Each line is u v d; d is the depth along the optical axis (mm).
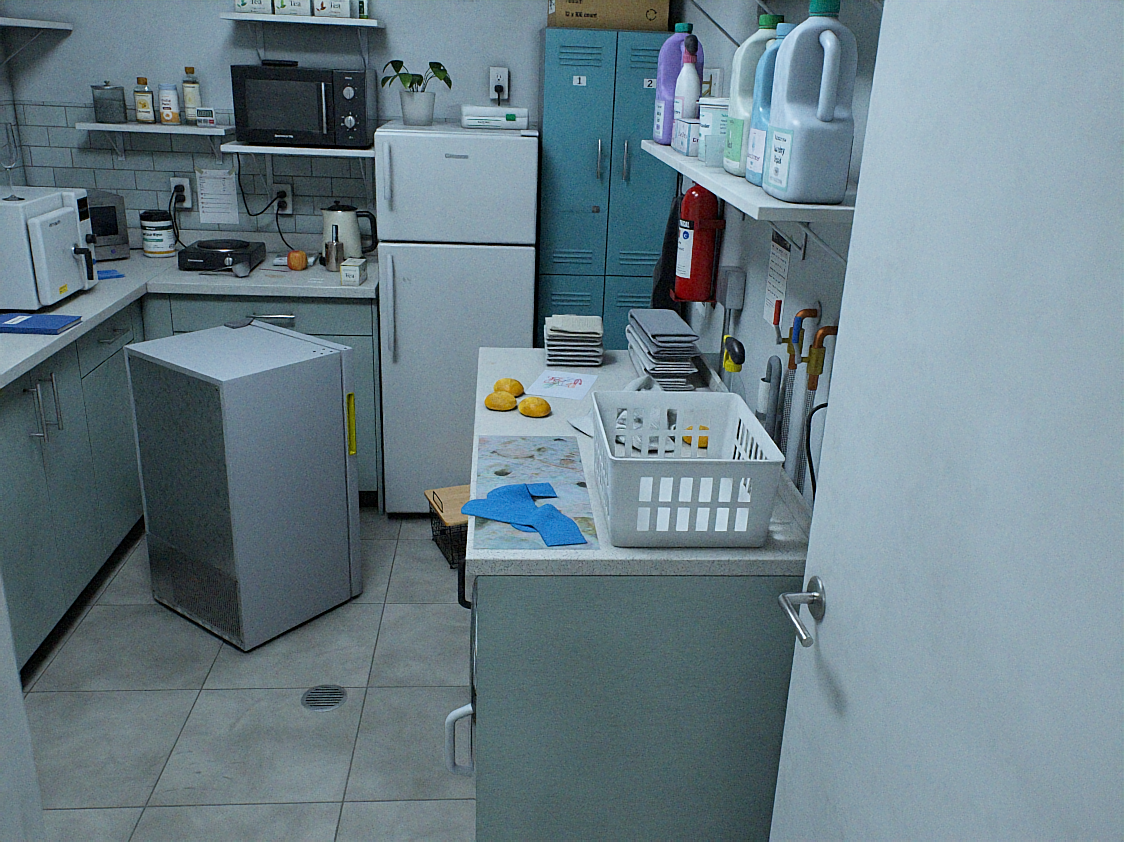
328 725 2629
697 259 2909
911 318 1155
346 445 3037
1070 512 856
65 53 3723
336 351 2920
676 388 2517
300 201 3967
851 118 1490
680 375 2526
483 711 1739
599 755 1790
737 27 2768
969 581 1024
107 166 3871
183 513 2923
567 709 1750
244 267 3537
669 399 1965
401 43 3790
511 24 3794
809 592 1453
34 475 2705
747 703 1773
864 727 1290
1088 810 835
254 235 3981
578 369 2660
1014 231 942
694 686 1752
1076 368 848
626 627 1700
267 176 3919
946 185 1073
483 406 2347
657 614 1696
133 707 2673
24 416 2643
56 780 2402
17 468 2609
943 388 1078
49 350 2696
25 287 2923
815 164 1485
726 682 1754
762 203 1498
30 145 3827
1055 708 879
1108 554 807
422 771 2475
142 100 3701
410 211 3374
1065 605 864
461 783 2439
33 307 2945
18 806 541
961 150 1042
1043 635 896
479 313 3515
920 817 1135
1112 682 803
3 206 2841
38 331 2766
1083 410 839
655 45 3431
